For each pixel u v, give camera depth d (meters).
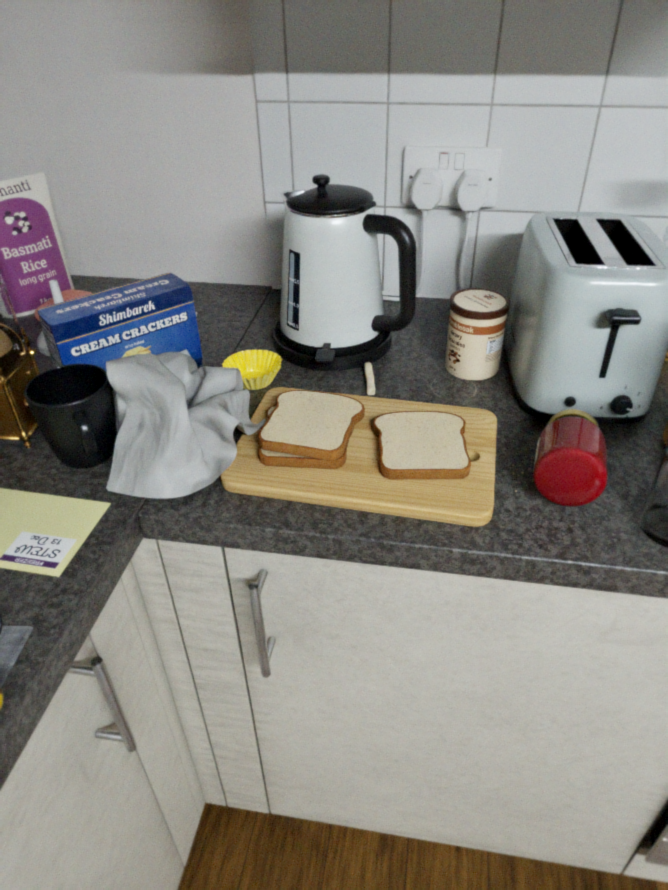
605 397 0.770
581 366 0.749
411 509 0.664
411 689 0.838
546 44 0.867
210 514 0.682
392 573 0.710
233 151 1.026
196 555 0.747
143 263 1.172
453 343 0.873
